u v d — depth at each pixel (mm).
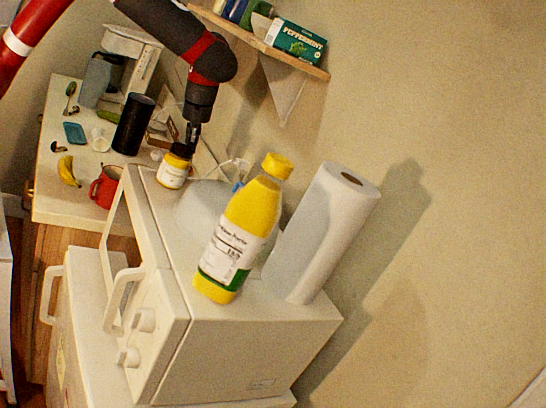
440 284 698
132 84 1744
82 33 1760
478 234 652
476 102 687
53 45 1723
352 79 976
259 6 1189
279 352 716
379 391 754
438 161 746
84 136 1317
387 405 729
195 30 784
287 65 1081
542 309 518
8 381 1035
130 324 601
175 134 1594
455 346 643
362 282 852
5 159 1917
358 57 969
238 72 1466
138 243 718
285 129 1170
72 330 774
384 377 753
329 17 1086
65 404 835
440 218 724
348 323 861
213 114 1571
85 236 1012
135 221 752
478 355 600
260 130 1277
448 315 670
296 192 1084
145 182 843
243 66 1443
